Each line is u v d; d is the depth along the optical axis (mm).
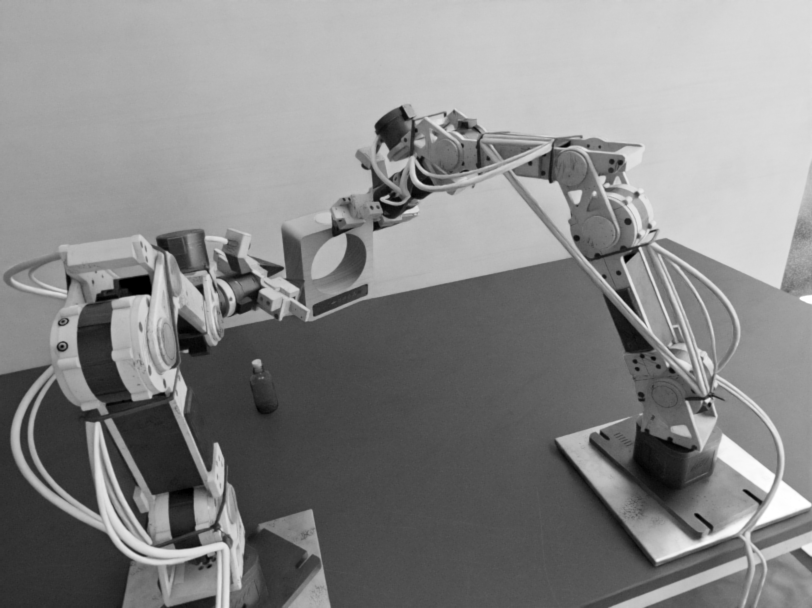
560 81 1387
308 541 730
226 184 1258
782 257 1877
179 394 509
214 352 1211
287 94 1217
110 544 766
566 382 1015
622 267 684
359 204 879
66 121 1118
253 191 1281
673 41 1431
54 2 1034
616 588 651
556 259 1609
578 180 664
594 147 704
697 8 1413
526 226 1534
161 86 1141
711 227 1730
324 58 1208
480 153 738
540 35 1325
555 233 687
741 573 1495
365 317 1301
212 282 715
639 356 711
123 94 1127
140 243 471
